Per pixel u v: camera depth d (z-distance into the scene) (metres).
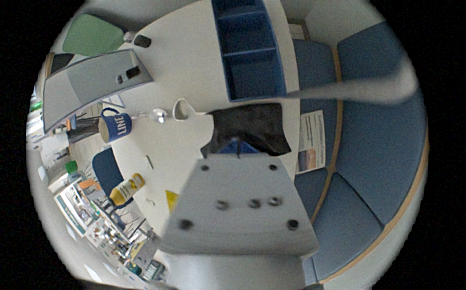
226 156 0.124
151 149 0.338
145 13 0.341
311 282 0.359
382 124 0.175
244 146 0.156
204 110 0.266
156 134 0.315
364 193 0.253
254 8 0.155
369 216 0.193
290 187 0.073
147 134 0.323
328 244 0.393
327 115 0.444
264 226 0.051
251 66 0.211
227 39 0.198
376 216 0.158
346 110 0.366
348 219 0.309
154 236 2.148
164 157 0.337
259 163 0.102
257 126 0.237
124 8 0.207
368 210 0.209
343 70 0.313
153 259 4.647
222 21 0.145
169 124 0.296
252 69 0.213
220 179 0.086
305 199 0.614
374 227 0.146
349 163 0.367
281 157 0.267
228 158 0.120
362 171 0.282
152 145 0.332
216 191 0.075
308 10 0.374
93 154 1.904
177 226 0.052
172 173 0.351
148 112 0.297
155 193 0.414
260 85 0.222
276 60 0.162
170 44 0.221
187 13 0.182
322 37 0.422
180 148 0.313
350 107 0.334
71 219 2.216
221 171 0.095
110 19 0.199
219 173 0.093
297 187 0.597
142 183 0.390
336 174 0.471
